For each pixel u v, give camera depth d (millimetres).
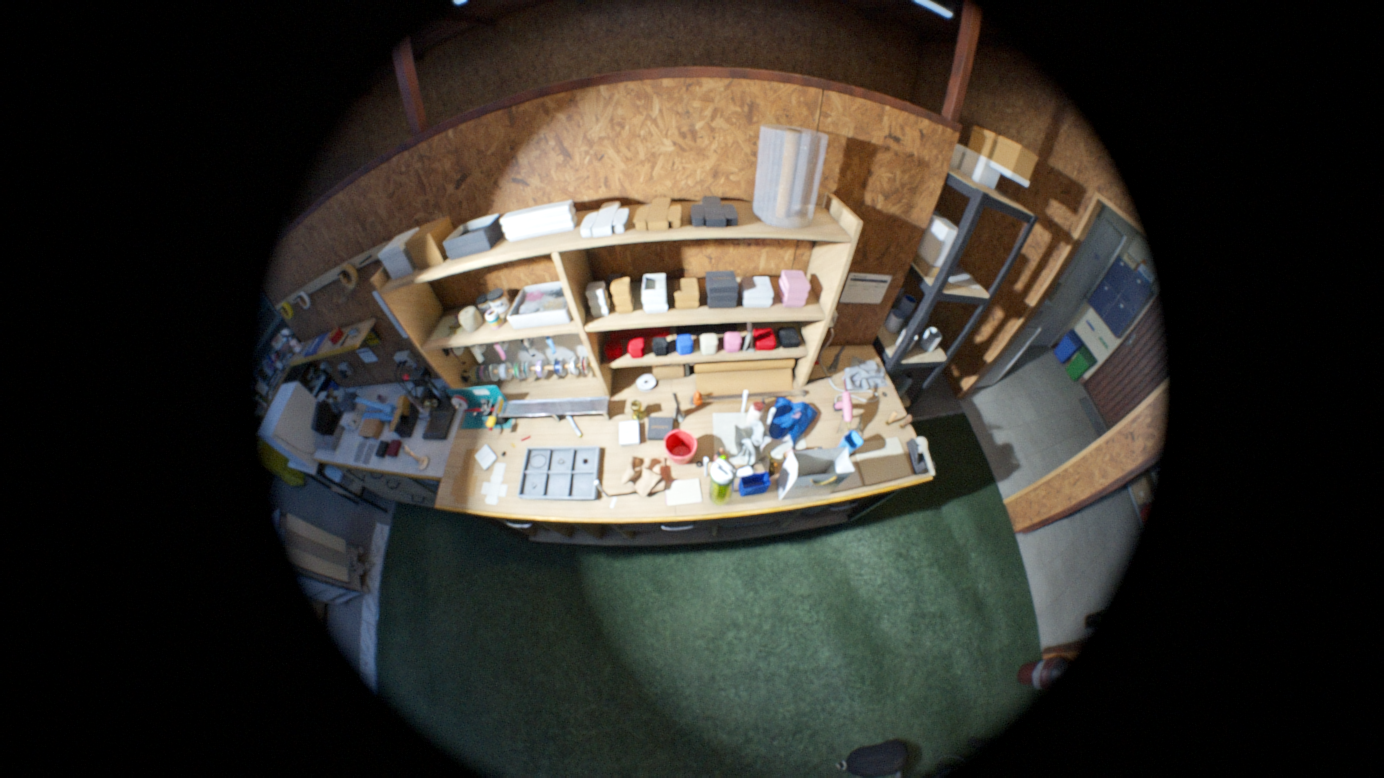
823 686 1127
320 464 983
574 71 1784
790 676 1182
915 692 1004
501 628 1243
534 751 764
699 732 977
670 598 1479
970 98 1358
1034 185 1155
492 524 1183
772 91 601
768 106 636
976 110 1365
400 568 1306
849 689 1097
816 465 972
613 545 1546
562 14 1302
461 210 730
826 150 737
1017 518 1538
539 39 1442
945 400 2334
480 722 802
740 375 1273
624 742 911
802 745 895
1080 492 1017
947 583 1413
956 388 2352
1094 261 1695
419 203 658
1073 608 981
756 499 989
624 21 1484
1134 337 1544
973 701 839
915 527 1686
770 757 865
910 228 941
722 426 1158
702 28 1618
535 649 1200
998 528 1585
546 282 1019
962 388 2273
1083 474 1016
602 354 1134
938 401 2327
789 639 1323
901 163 747
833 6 1368
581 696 1062
